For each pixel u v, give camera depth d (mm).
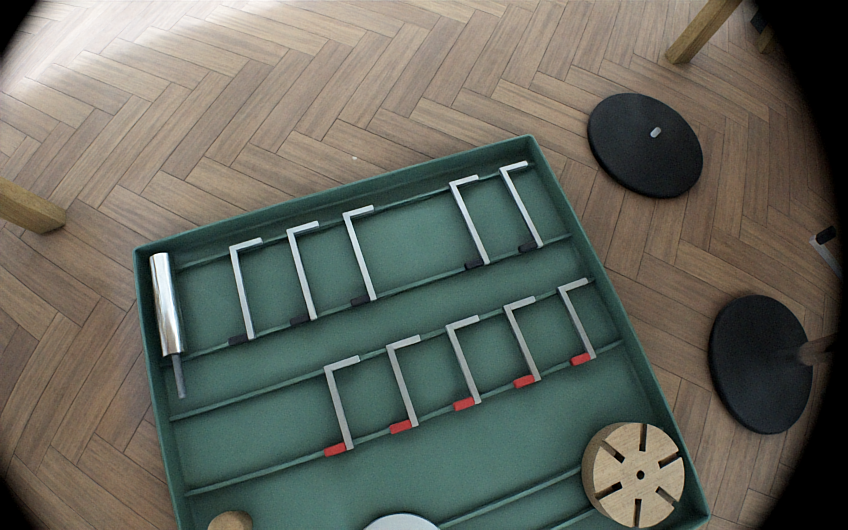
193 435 354
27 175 450
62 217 425
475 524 334
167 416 351
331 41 525
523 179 452
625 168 449
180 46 522
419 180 448
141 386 371
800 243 439
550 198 442
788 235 442
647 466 322
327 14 543
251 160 458
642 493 314
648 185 443
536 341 390
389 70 508
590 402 371
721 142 486
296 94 492
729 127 496
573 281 412
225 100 488
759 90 527
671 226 441
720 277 421
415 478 347
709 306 409
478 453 355
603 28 550
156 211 435
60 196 440
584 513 331
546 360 384
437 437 359
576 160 467
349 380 374
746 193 460
